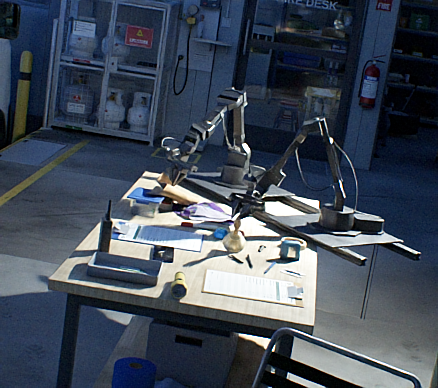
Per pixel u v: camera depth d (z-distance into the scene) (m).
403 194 8.673
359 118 9.412
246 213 3.723
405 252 3.737
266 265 3.369
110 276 2.989
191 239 3.523
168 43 9.121
